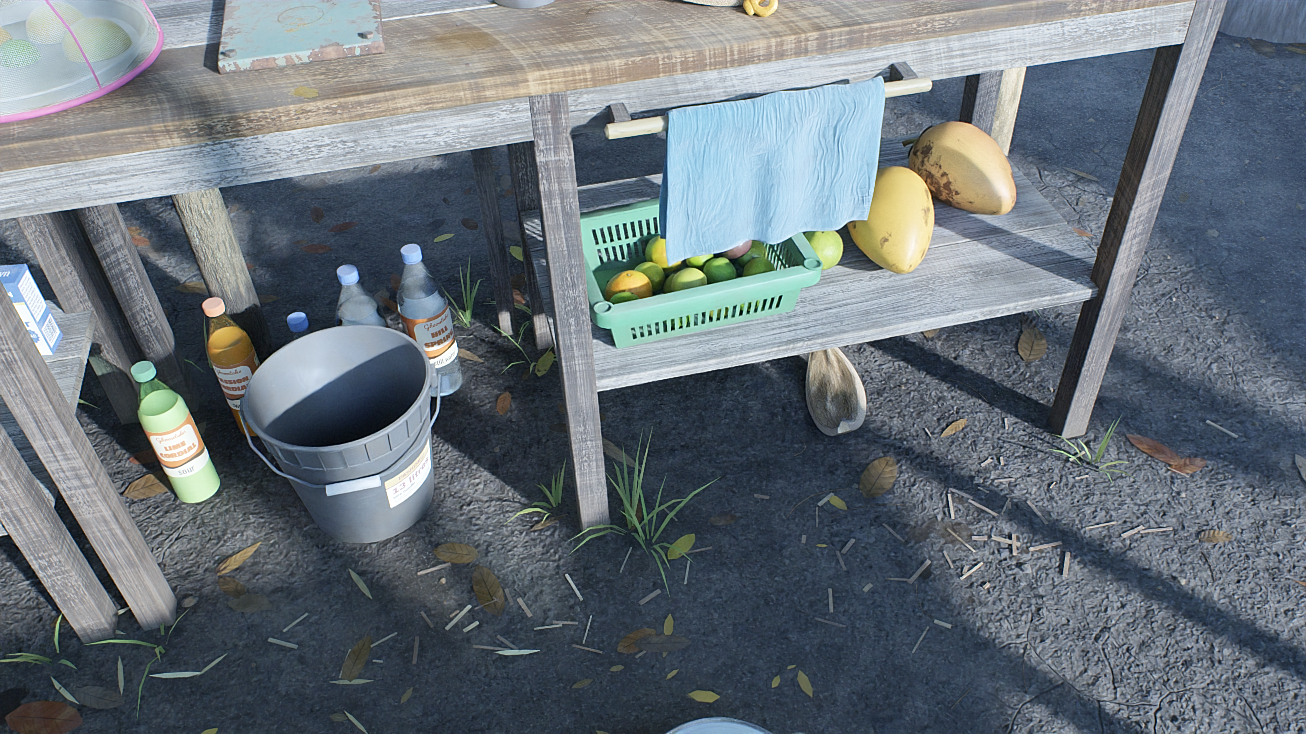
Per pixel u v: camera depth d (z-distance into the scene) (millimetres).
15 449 1475
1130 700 1570
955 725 1550
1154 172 1584
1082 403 1900
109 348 1936
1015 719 1554
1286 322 2171
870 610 1697
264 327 2115
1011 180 1850
